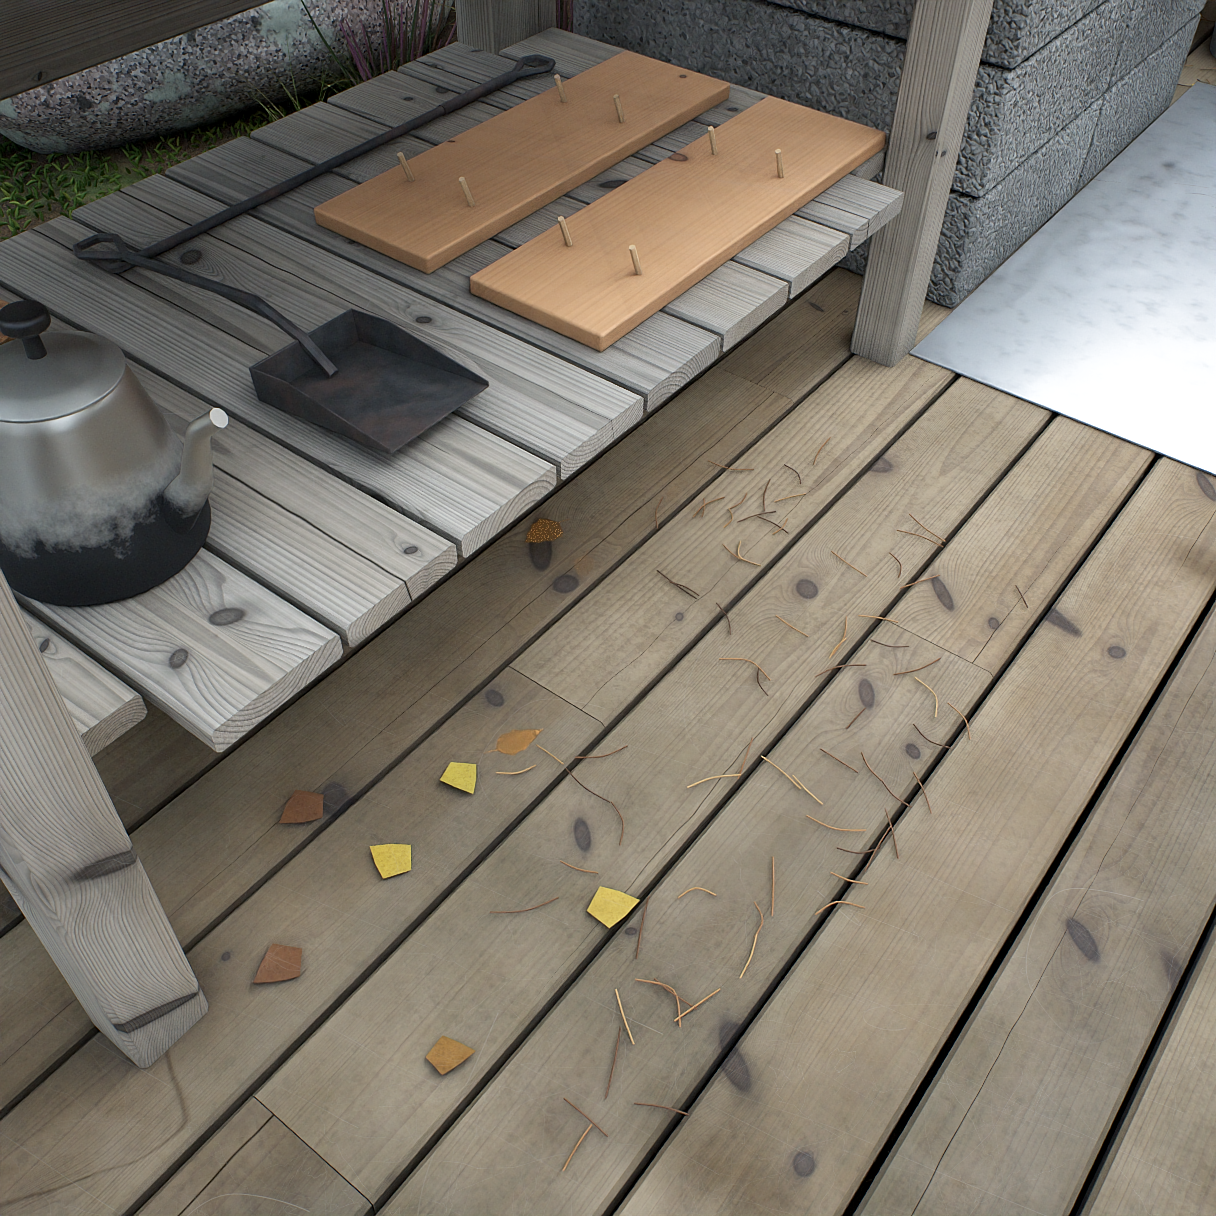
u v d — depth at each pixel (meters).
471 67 1.438
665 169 1.225
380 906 0.937
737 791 1.022
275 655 0.782
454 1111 0.835
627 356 1.025
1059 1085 0.847
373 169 1.253
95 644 0.787
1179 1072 0.855
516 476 0.912
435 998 0.885
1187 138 1.896
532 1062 0.853
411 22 2.328
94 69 2.135
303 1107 0.829
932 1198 0.793
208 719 0.745
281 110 2.358
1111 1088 0.846
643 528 1.246
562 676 1.103
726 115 1.357
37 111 2.174
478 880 0.955
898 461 1.330
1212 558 1.229
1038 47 1.358
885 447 1.360
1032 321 1.523
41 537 0.770
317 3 2.171
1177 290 1.580
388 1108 0.829
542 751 1.044
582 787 1.019
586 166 1.229
